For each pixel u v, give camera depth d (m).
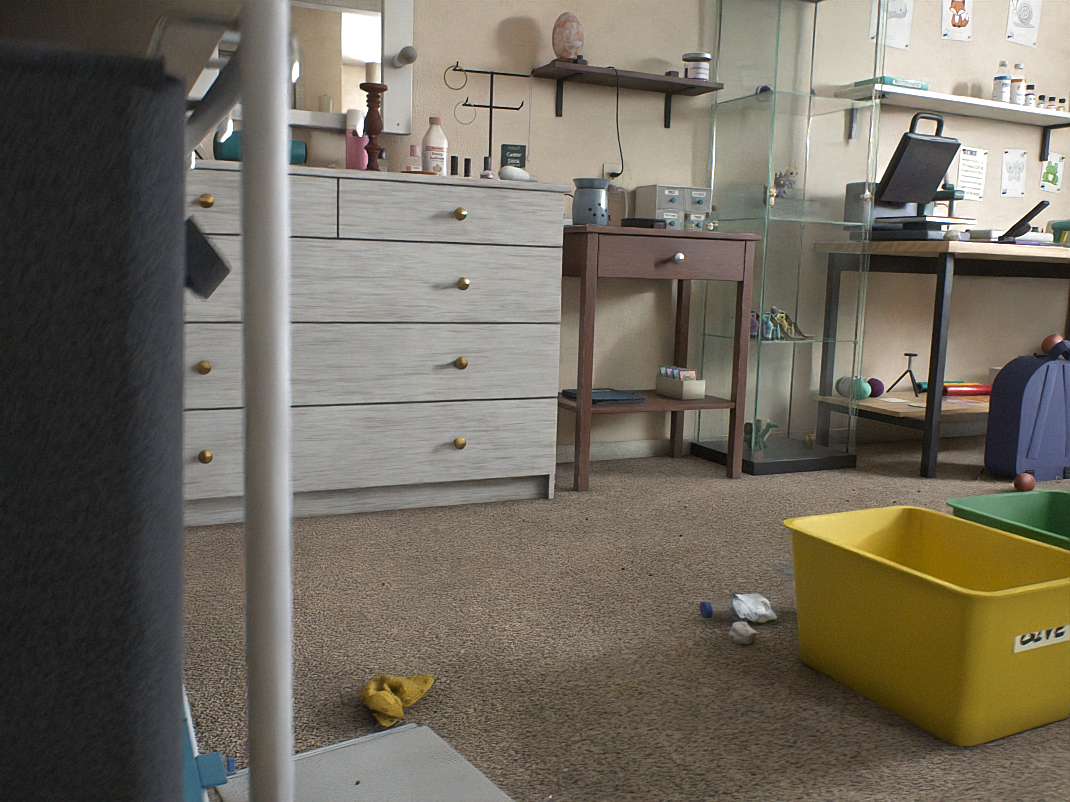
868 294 3.618
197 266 0.526
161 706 0.483
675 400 2.970
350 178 2.298
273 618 0.463
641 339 3.225
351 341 2.339
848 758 1.273
